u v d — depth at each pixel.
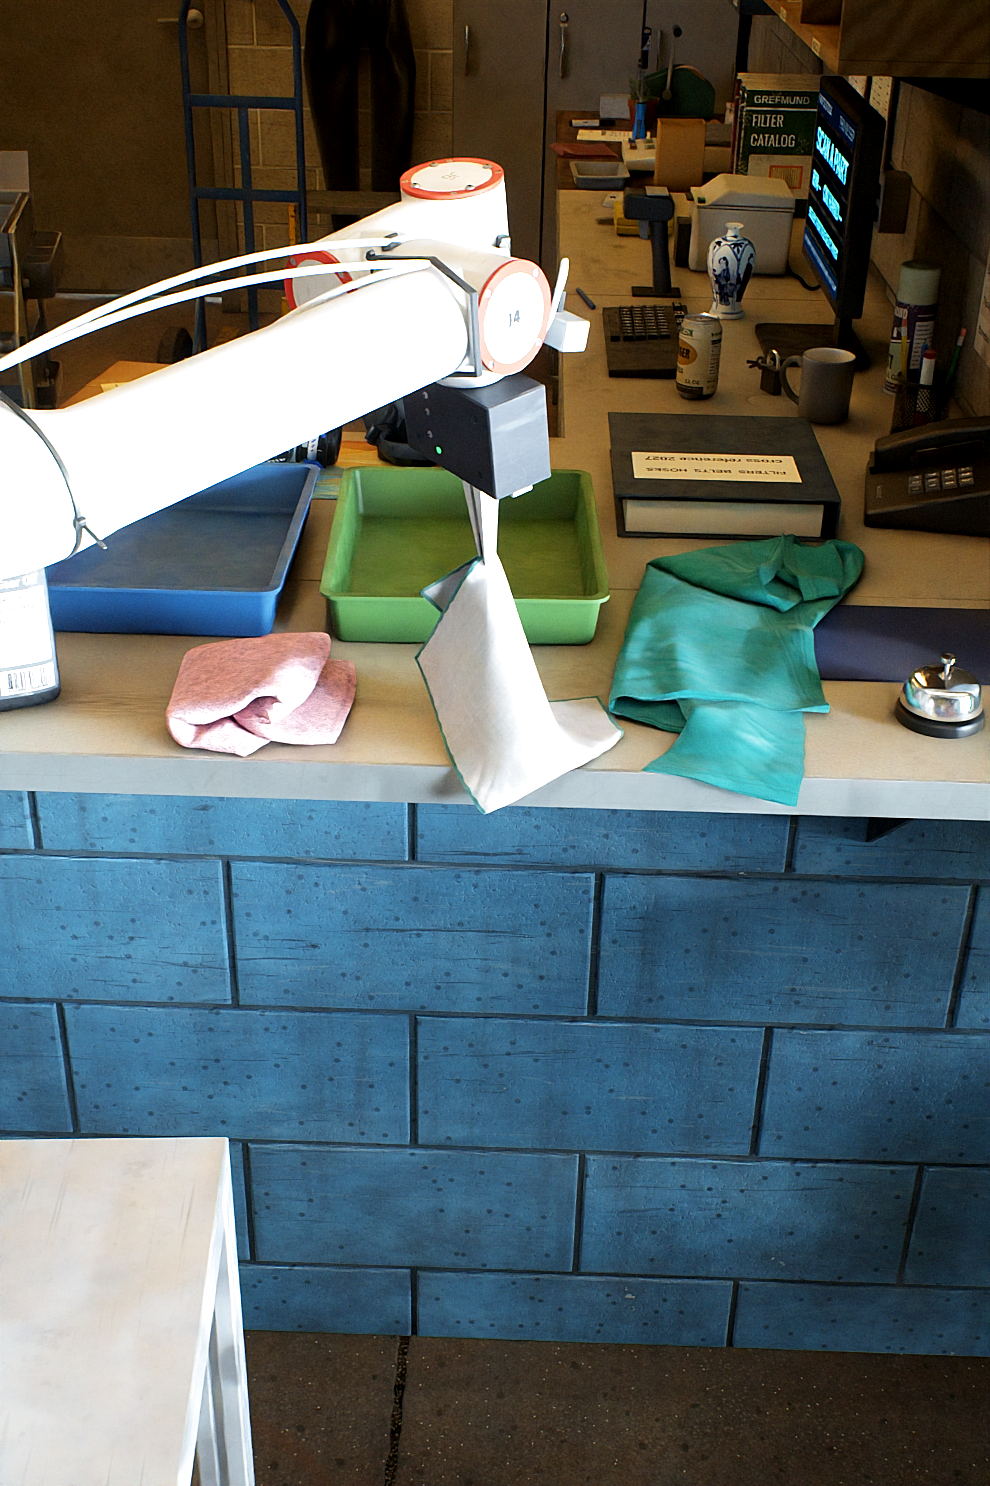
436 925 1.878
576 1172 2.052
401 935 1.886
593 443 2.305
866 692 1.684
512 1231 2.102
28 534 0.956
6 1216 1.214
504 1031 1.948
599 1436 2.072
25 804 1.817
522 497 2.047
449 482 2.039
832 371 2.516
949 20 2.091
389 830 1.819
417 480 2.038
